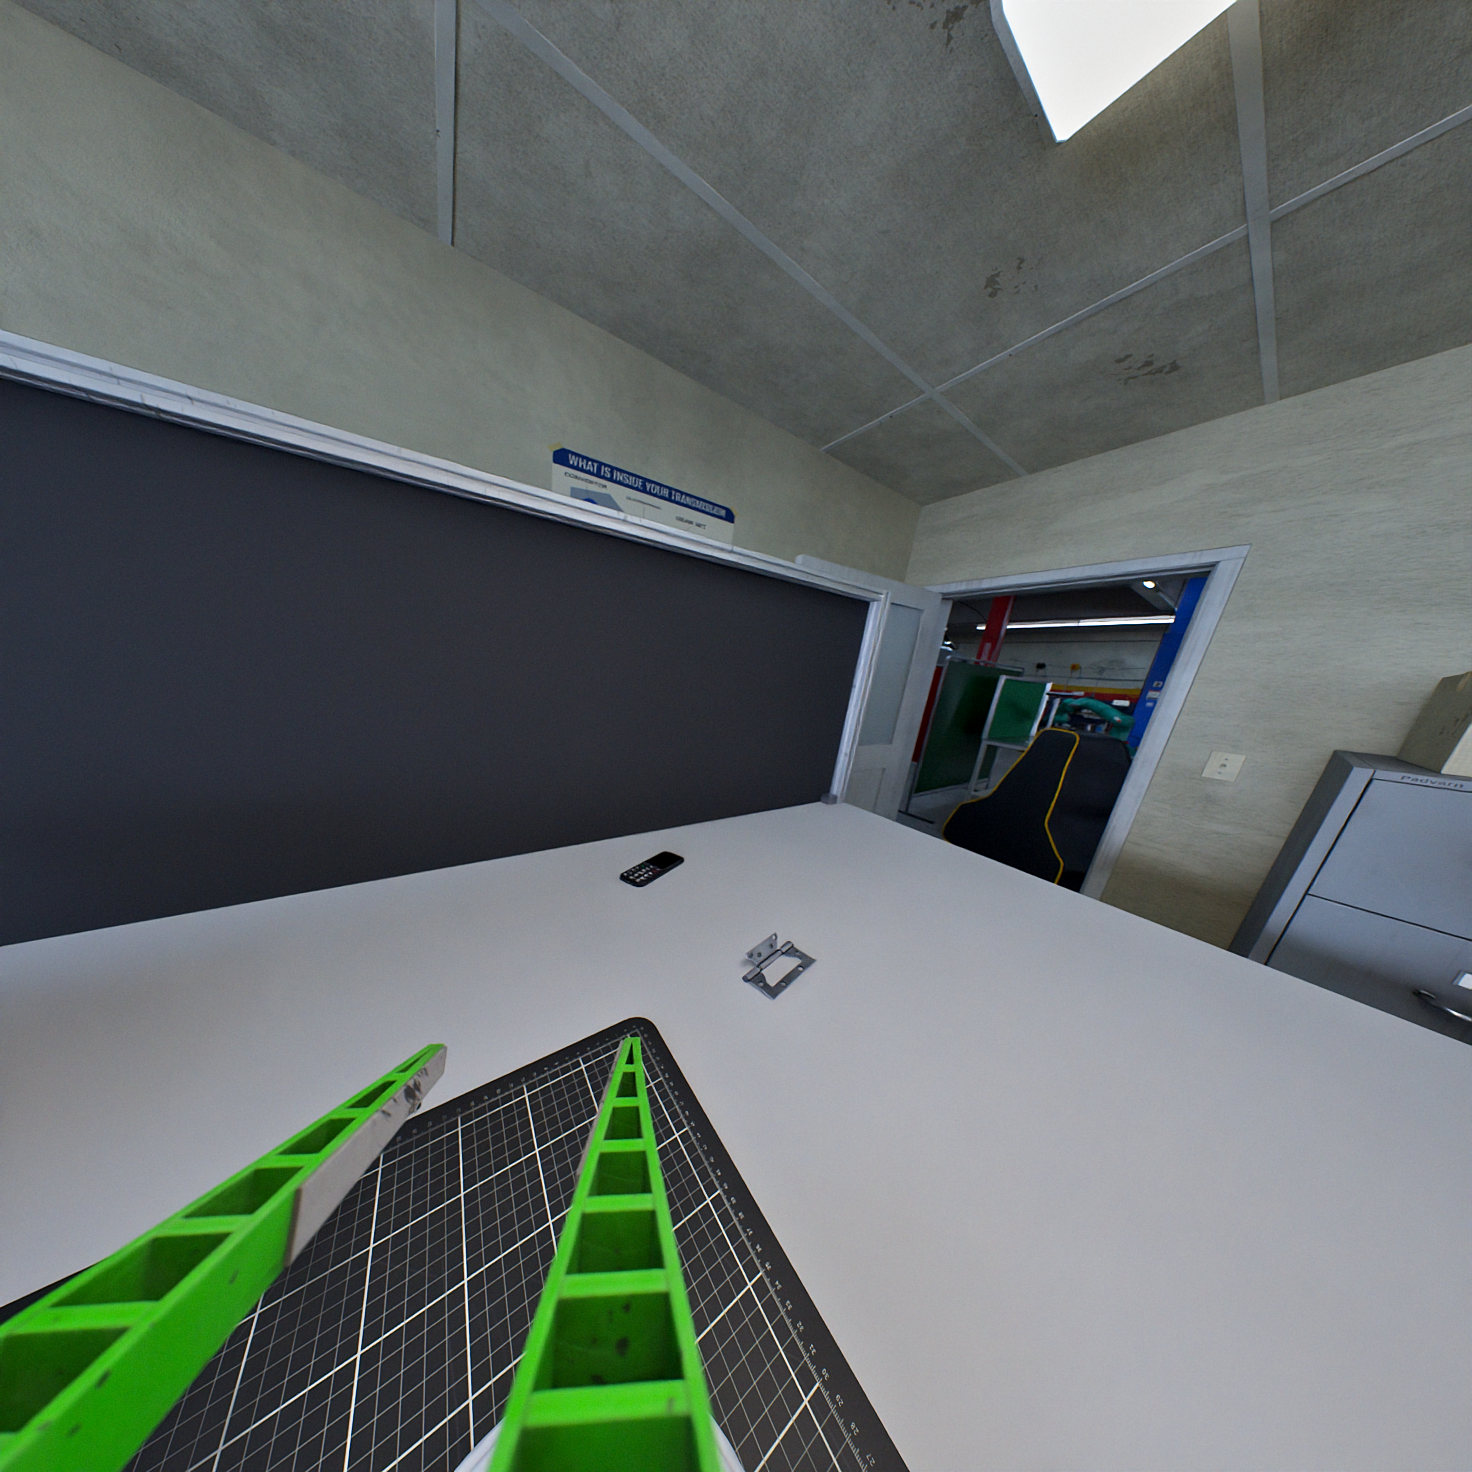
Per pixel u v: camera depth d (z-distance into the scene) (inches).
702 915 25.34
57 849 18.94
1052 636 494.10
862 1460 7.98
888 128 25.36
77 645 17.69
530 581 26.47
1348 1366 9.65
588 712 31.04
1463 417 37.02
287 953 19.75
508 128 26.77
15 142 23.99
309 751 22.84
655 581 31.05
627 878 28.36
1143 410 48.15
